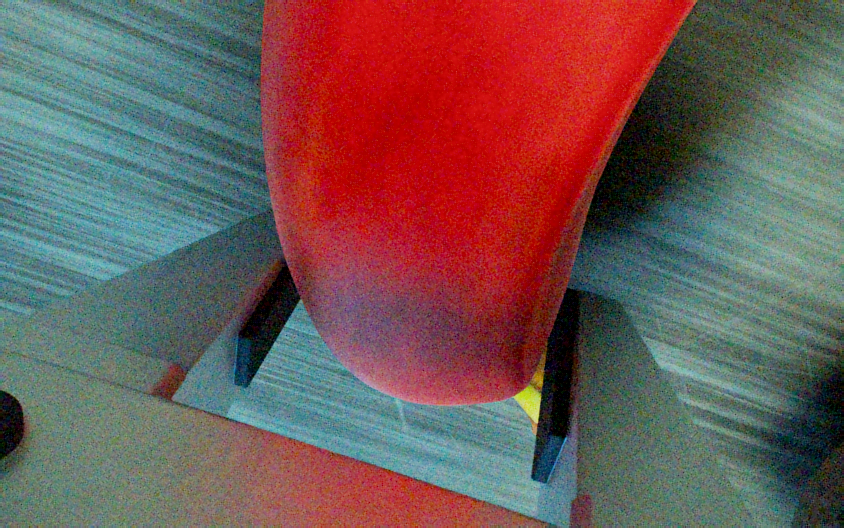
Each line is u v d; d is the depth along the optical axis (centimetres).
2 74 12.1
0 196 13.7
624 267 13.6
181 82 11.9
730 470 17.2
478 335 9.1
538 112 6.8
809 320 14.0
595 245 13.3
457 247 7.9
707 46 10.8
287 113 7.4
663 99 11.4
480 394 10.9
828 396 15.3
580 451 8.8
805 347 14.5
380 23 6.5
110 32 11.4
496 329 9.0
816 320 14.0
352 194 7.8
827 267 13.2
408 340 9.4
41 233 14.2
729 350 14.7
